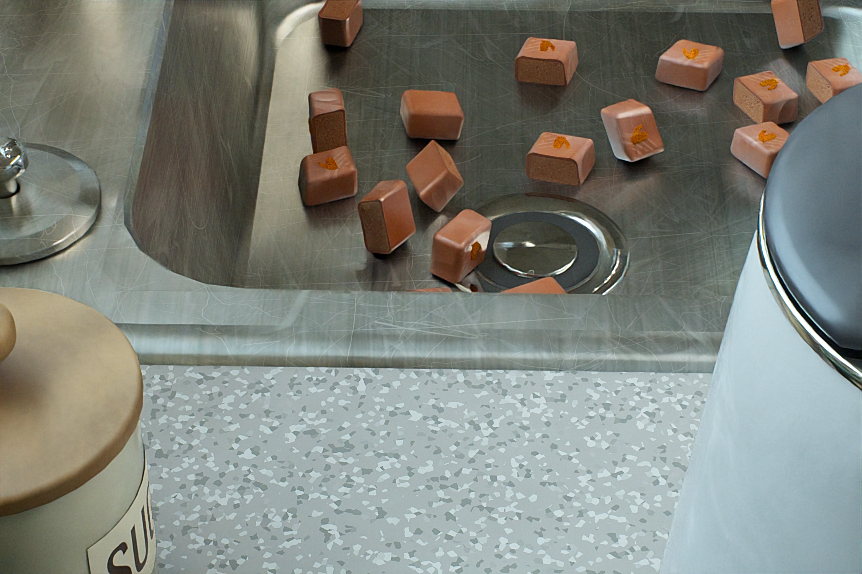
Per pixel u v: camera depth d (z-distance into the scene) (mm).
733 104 1112
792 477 414
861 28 1167
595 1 1182
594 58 1145
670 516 653
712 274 1006
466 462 671
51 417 552
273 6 1158
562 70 1119
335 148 1071
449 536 647
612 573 635
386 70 1136
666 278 1004
